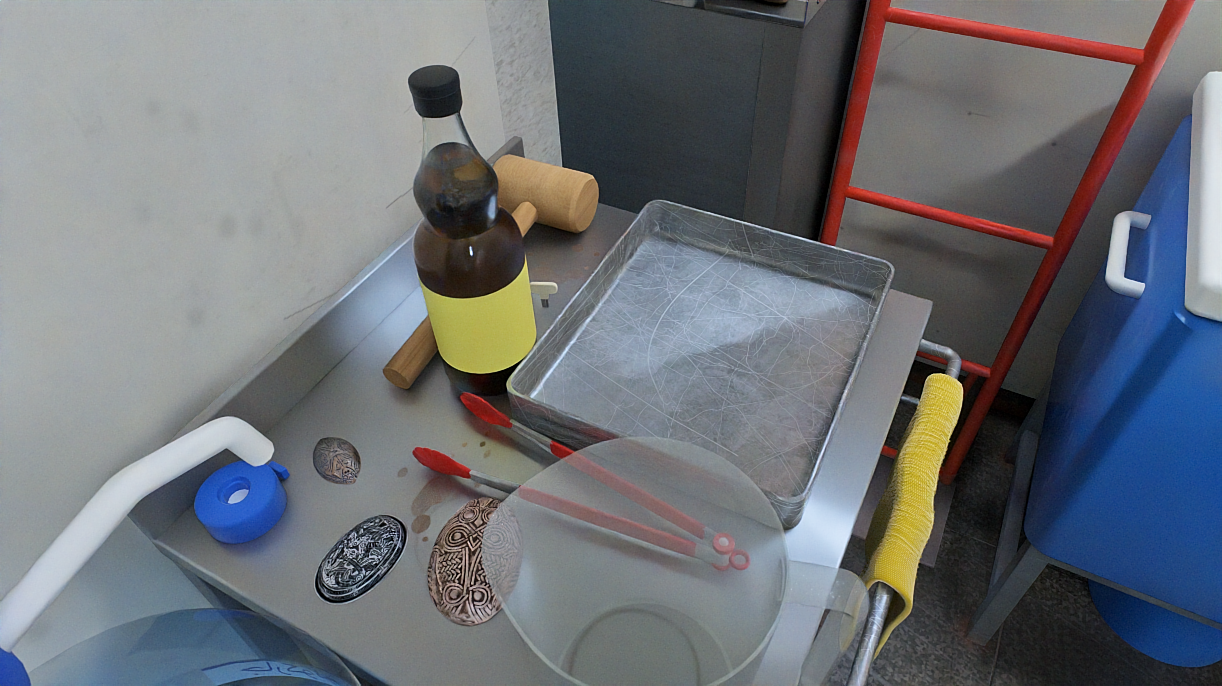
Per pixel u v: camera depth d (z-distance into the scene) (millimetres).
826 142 1318
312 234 706
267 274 674
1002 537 1238
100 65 495
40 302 510
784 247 785
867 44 971
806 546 584
